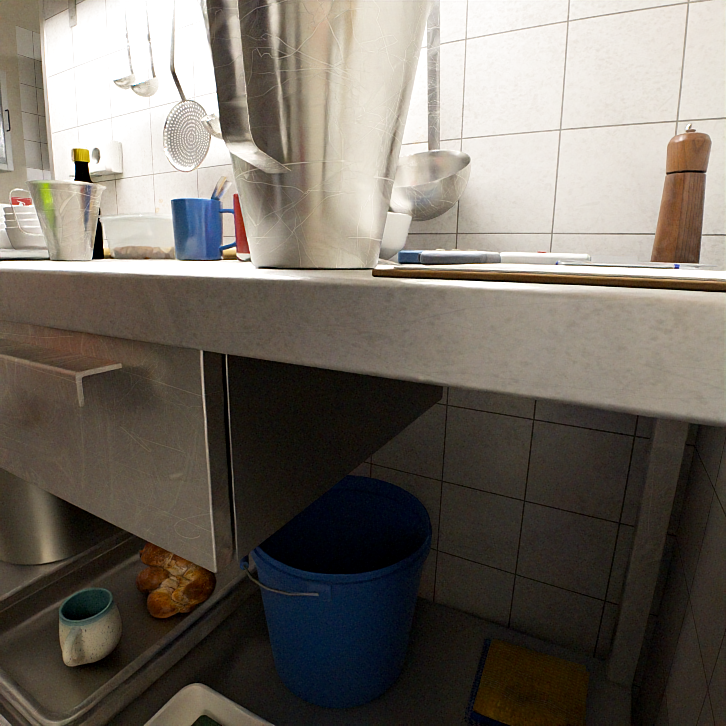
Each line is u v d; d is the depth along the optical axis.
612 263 0.420
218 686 0.697
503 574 0.833
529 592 0.815
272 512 0.362
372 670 0.652
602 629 0.762
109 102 1.110
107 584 0.884
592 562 0.751
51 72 1.204
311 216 0.281
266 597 0.661
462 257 0.489
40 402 0.390
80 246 0.666
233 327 0.219
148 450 0.324
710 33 0.553
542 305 0.151
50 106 1.230
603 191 0.649
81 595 0.737
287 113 0.260
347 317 0.188
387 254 0.575
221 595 0.781
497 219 0.727
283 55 0.248
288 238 0.288
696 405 0.135
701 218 0.538
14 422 0.422
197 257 0.698
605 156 0.639
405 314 0.176
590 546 0.748
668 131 0.597
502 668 0.715
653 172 0.615
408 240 0.805
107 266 0.346
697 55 0.565
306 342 0.200
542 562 0.793
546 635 0.814
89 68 1.125
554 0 0.630
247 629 0.813
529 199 0.699
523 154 0.690
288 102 0.257
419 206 0.652
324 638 0.617
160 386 0.304
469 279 0.183
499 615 0.852
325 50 0.247
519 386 0.160
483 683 0.685
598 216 0.658
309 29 0.243
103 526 1.053
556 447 0.747
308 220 0.282
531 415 0.758
